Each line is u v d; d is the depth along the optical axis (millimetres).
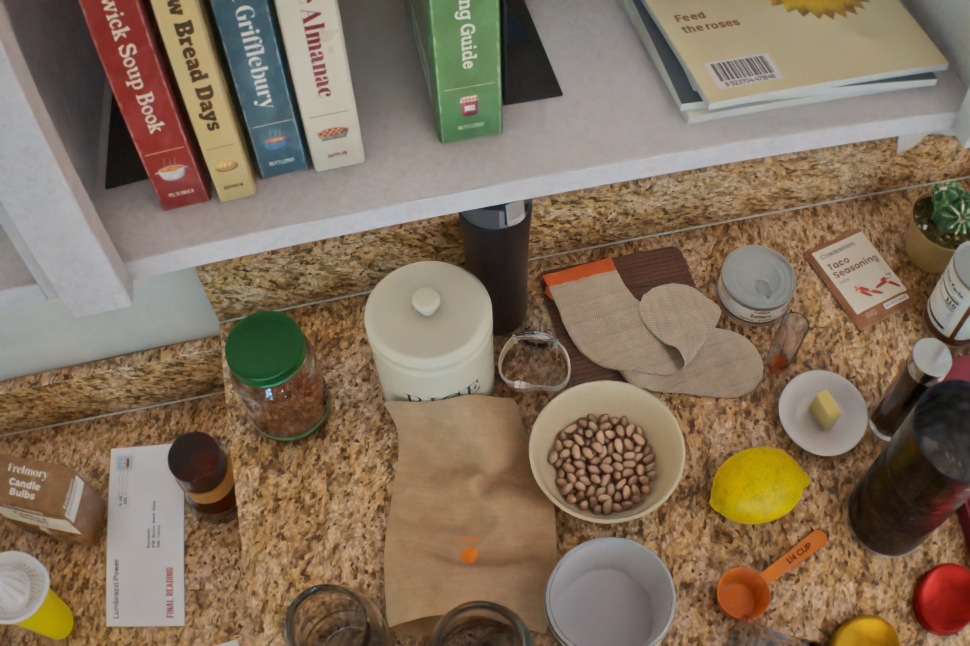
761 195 1090
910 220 1115
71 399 1122
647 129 559
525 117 566
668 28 584
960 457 829
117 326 1058
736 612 855
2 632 997
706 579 881
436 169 545
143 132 480
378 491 944
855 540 893
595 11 621
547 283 1060
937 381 841
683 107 556
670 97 574
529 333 993
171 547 1067
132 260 518
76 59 537
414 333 867
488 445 915
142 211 537
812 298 1055
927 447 868
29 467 1005
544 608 809
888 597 856
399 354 857
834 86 561
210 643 1004
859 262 1075
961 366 967
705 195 1067
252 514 932
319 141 526
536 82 580
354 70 595
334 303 1070
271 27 455
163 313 1059
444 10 471
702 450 957
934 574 850
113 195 545
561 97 575
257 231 525
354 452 968
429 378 871
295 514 931
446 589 848
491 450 915
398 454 966
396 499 934
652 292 1057
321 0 445
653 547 902
